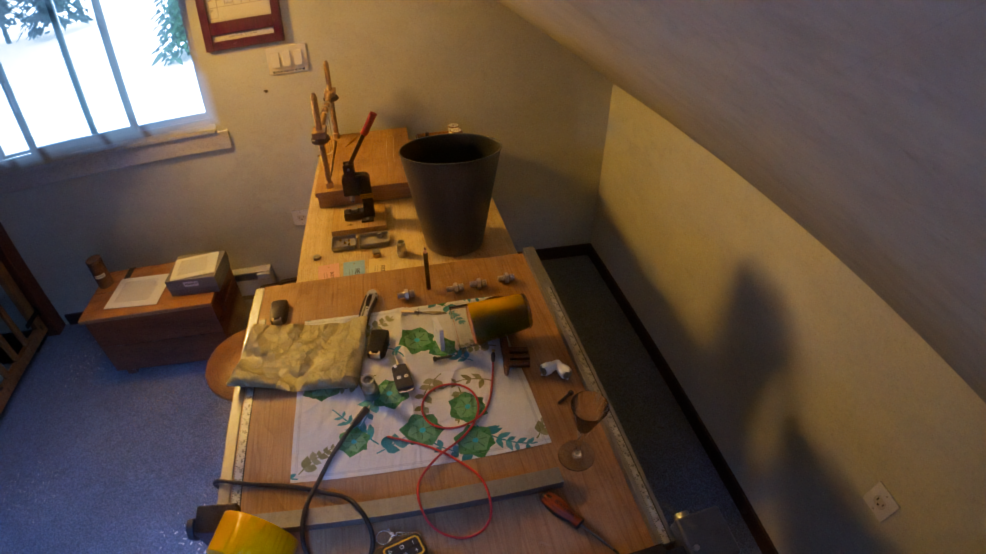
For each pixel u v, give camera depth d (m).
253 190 2.012
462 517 0.672
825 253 1.086
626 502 0.692
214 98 1.707
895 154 0.177
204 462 1.619
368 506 0.659
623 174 2.159
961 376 0.713
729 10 0.185
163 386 1.886
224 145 1.831
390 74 1.849
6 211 1.676
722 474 1.623
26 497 1.375
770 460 1.368
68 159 1.629
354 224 1.436
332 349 0.917
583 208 2.522
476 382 0.876
